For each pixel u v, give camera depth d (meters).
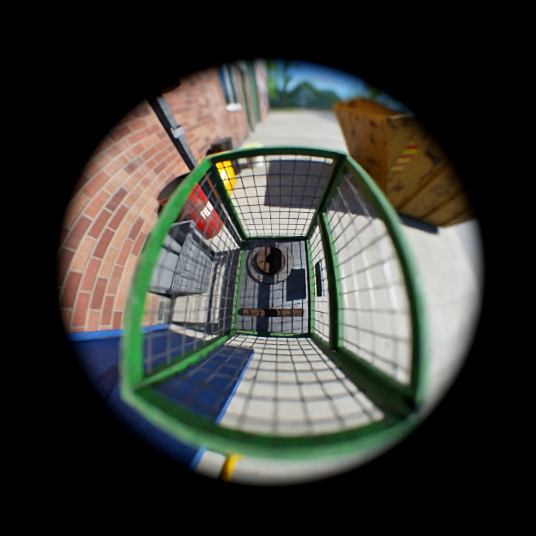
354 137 0.809
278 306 0.663
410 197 0.759
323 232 0.468
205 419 0.081
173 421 0.062
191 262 0.695
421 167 0.422
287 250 0.746
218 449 0.051
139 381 0.092
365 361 0.184
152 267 0.160
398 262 0.131
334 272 0.384
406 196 0.773
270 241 0.806
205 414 0.179
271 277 0.695
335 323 0.345
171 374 0.159
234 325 0.628
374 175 0.922
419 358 0.071
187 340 0.688
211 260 0.980
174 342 0.595
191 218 0.767
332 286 0.393
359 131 0.635
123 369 0.081
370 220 0.200
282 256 0.692
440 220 0.804
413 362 0.077
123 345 0.095
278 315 0.603
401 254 0.125
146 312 0.148
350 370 0.197
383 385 0.108
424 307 0.087
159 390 0.201
